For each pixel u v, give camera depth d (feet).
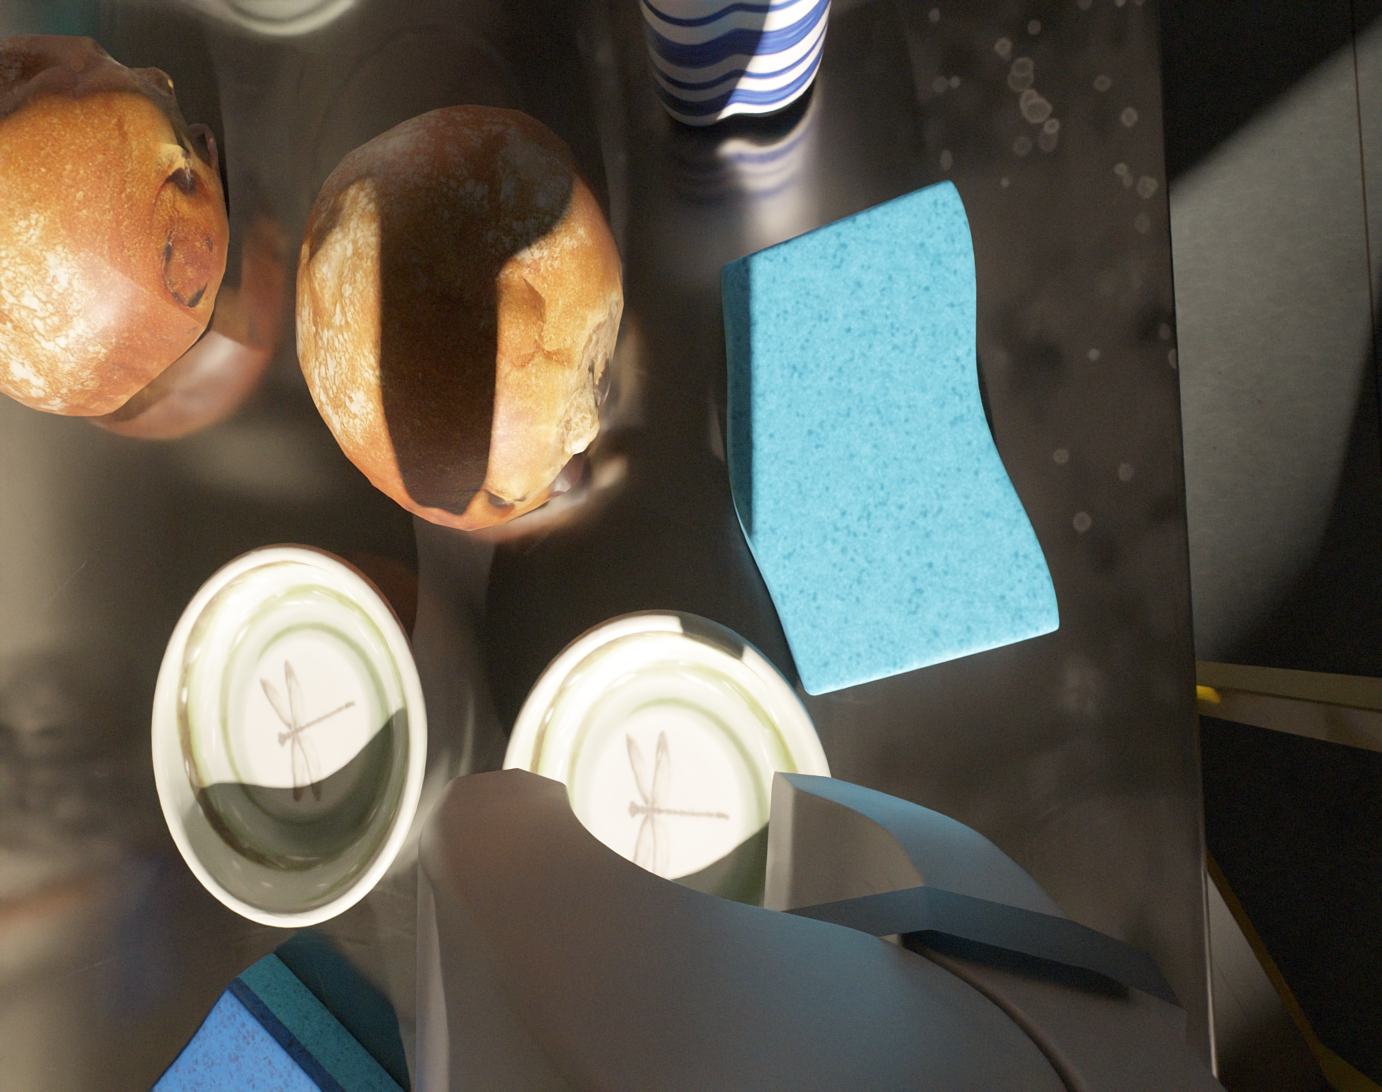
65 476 0.988
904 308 0.697
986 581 0.675
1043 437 0.750
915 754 0.764
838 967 0.291
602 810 0.799
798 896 0.488
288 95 0.941
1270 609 3.285
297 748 0.874
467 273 0.682
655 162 0.842
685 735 0.784
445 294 0.675
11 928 0.979
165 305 0.866
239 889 0.837
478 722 0.859
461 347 0.681
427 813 0.868
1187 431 3.375
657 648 0.771
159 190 0.838
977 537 0.677
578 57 0.865
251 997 0.822
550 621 0.846
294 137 0.937
